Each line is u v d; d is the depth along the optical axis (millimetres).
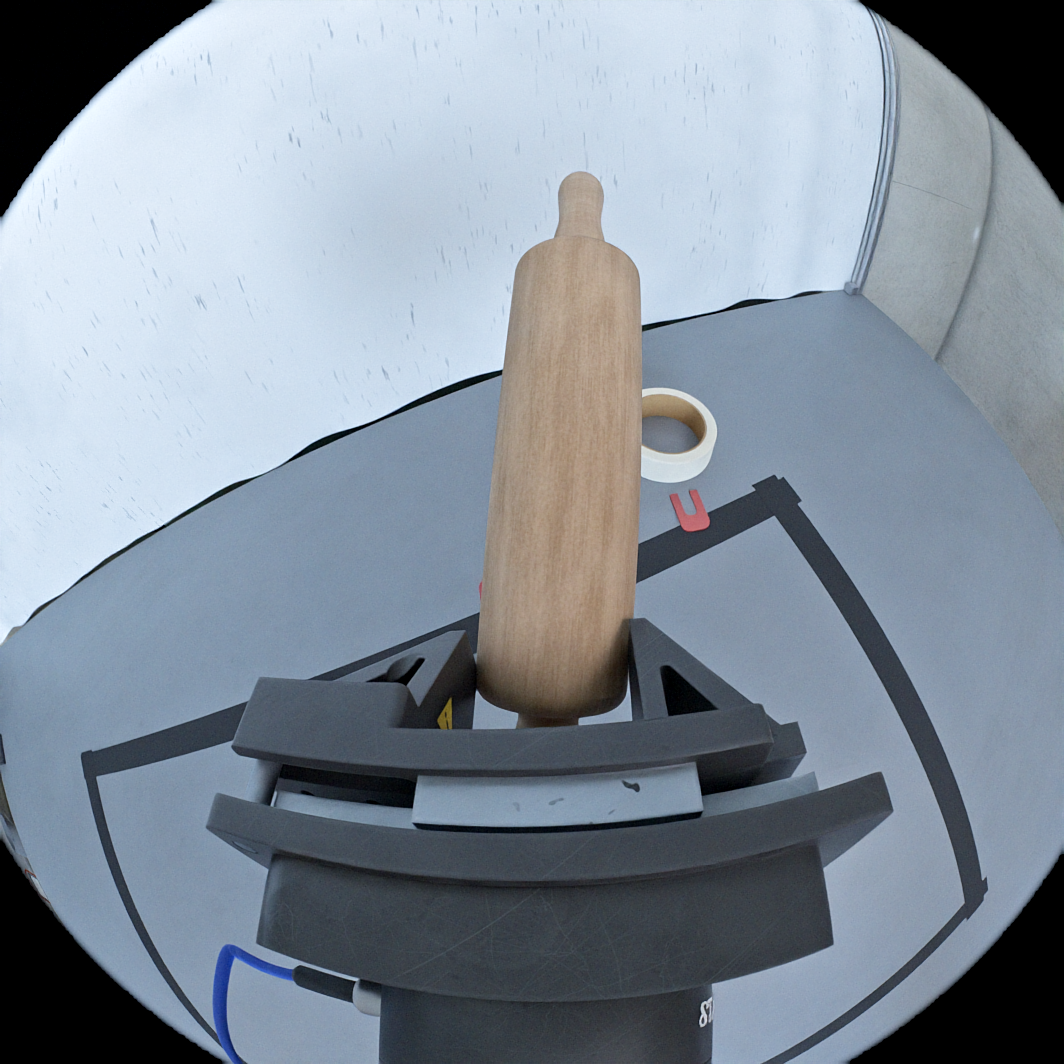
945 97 316
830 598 387
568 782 63
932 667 336
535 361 129
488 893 51
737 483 457
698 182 428
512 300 144
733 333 580
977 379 1187
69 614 429
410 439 515
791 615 384
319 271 369
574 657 116
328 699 75
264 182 273
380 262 395
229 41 127
